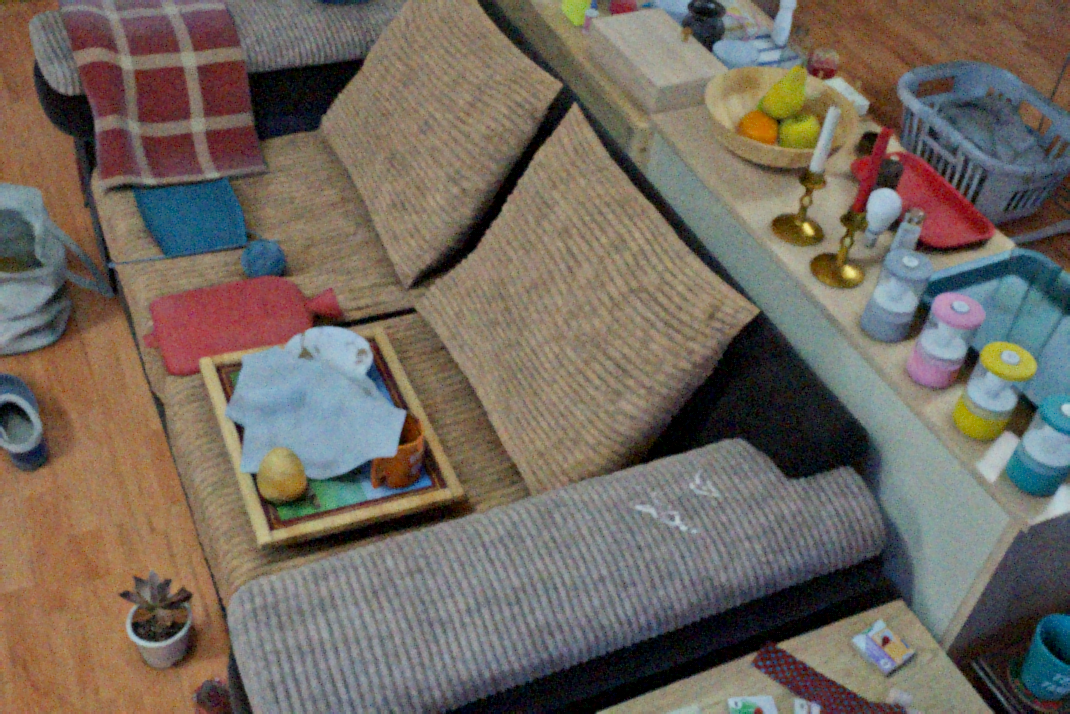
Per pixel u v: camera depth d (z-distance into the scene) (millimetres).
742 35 2586
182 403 2035
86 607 2244
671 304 1794
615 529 1648
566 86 2386
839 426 1752
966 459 1664
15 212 2795
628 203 1924
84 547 2340
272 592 1526
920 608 1833
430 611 1521
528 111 2173
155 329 2120
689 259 1828
